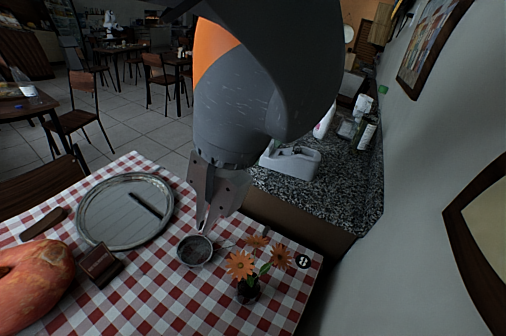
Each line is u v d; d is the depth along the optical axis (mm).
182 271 445
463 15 333
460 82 258
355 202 531
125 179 637
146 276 417
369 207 479
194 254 486
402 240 275
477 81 219
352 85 2753
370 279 315
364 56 5339
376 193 471
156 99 3100
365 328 237
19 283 274
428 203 245
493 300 100
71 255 360
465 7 326
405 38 938
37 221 441
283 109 147
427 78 420
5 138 1801
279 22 86
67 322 307
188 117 2710
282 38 94
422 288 175
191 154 305
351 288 376
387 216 383
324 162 667
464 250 128
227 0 73
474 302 107
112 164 695
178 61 2231
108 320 323
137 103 2908
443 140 262
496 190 123
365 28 4918
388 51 1779
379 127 834
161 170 712
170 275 432
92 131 2151
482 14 277
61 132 1192
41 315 288
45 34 4216
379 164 576
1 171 1433
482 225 122
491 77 199
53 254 326
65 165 598
